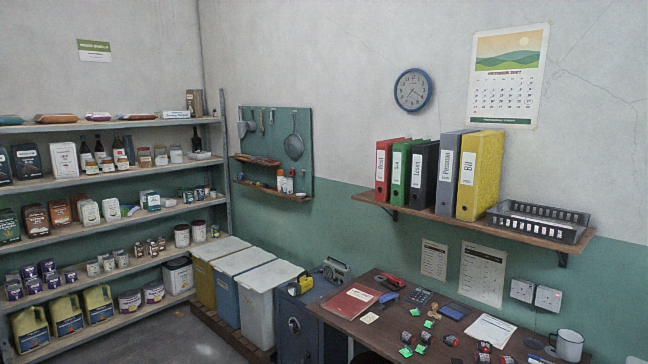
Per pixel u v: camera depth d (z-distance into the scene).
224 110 3.235
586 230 1.435
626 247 1.411
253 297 2.433
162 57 3.110
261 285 2.433
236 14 2.879
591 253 1.489
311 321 2.145
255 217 3.168
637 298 1.415
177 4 3.134
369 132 2.158
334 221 2.488
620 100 1.353
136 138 3.059
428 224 1.981
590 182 1.452
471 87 1.705
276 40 2.601
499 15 1.579
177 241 3.148
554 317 1.624
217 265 2.725
